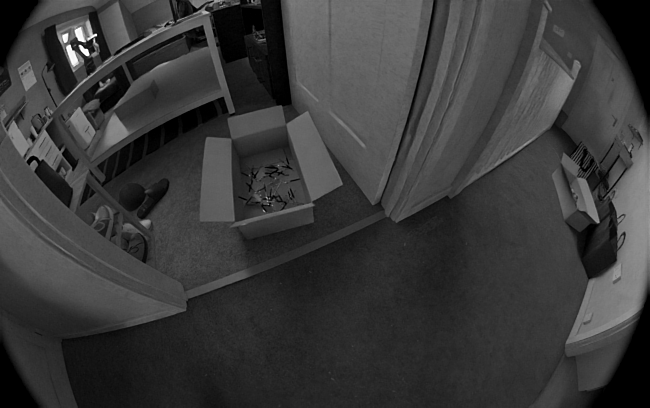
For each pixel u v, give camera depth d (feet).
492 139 2.117
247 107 4.855
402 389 1.770
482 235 2.802
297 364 2.039
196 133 4.421
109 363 1.639
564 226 2.664
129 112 4.099
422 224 2.978
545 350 1.462
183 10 5.511
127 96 4.039
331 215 3.119
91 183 1.629
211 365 1.973
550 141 4.476
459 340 2.009
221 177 2.814
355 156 3.036
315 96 3.424
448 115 1.476
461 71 1.143
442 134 1.654
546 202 3.060
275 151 3.862
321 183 2.665
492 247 2.671
